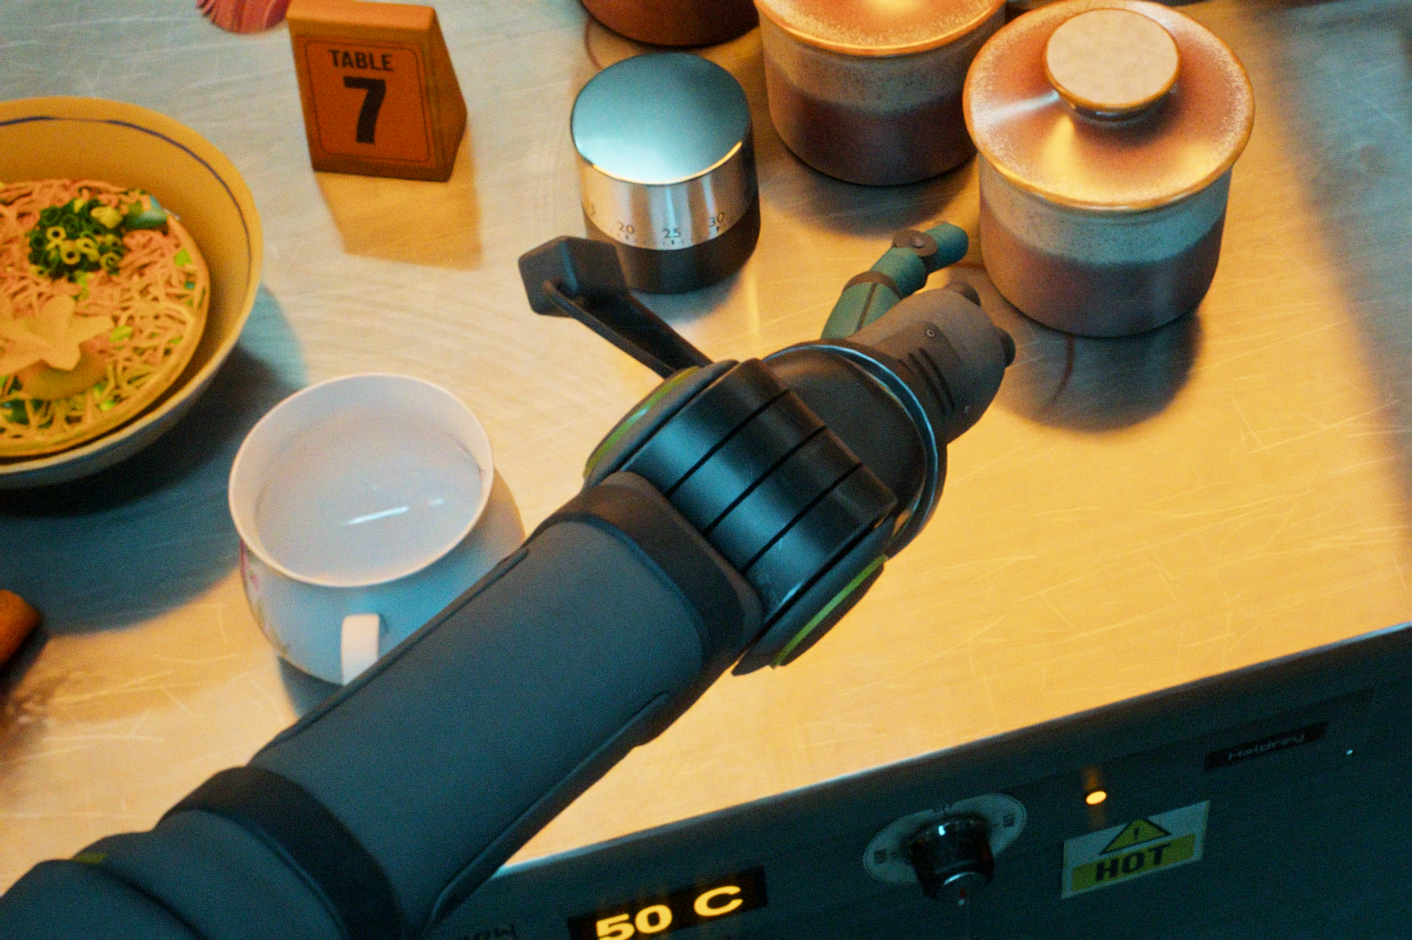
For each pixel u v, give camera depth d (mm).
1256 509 1100
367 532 1073
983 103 1100
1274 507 1100
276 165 1195
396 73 1153
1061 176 1078
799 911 1124
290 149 1200
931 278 1164
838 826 1053
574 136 1117
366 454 1067
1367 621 1071
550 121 1211
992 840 1126
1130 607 1073
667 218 1119
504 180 1192
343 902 570
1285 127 1214
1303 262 1171
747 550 695
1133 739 1070
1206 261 1139
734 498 696
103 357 1071
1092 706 1048
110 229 1099
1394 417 1126
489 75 1226
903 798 1051
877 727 1042
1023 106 1095
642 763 1032
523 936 1071
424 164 1184
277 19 1241
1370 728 1335
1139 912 1414
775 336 1146
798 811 1035
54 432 1052
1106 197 1074
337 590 978
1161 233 1098
